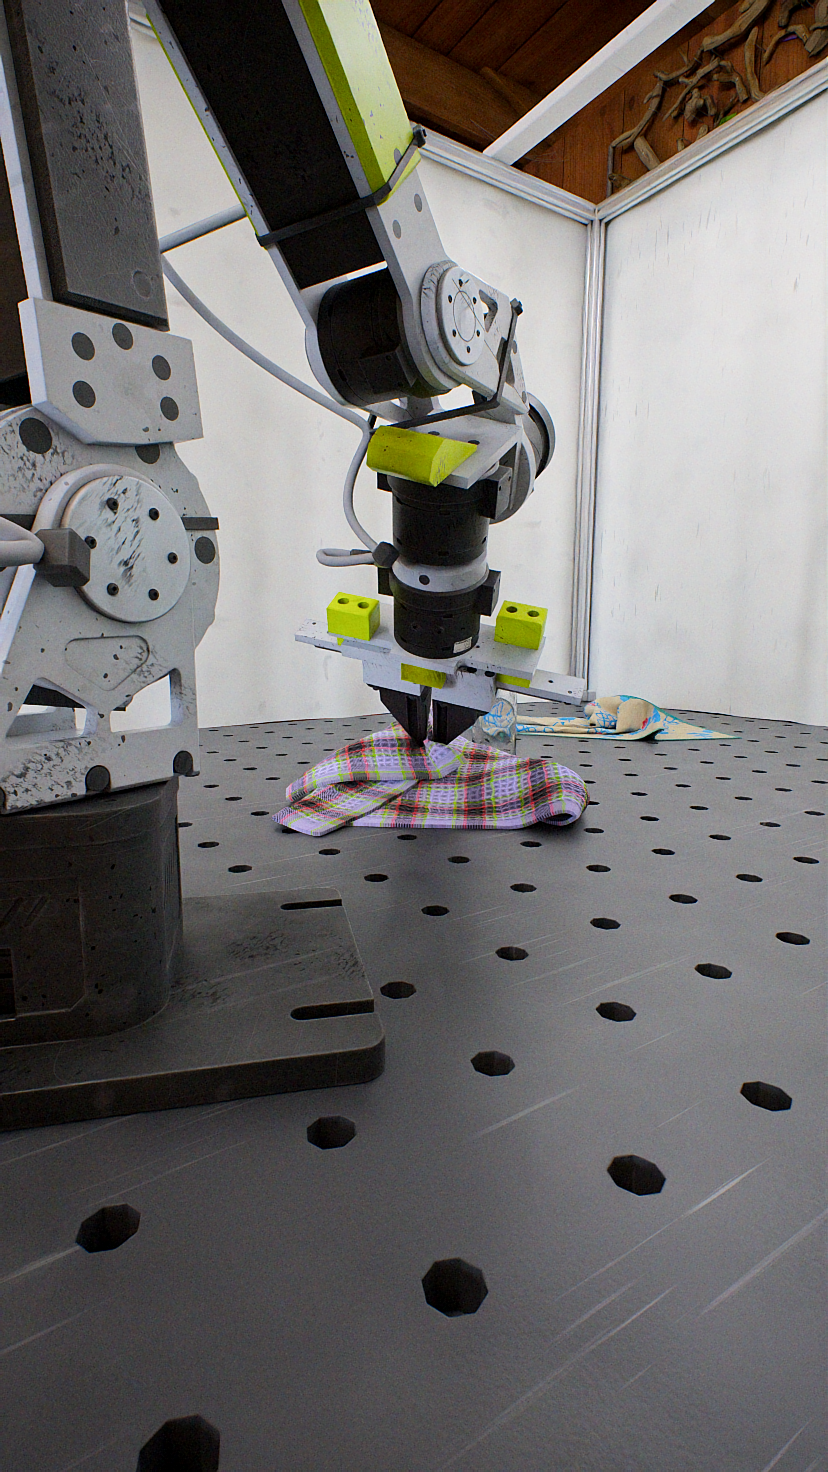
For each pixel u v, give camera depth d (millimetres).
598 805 515
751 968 270
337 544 981
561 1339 131
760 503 976
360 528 429
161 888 220
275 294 903
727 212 986
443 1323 134
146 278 213
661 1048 219
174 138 819
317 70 274
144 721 883
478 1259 147
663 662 1121
